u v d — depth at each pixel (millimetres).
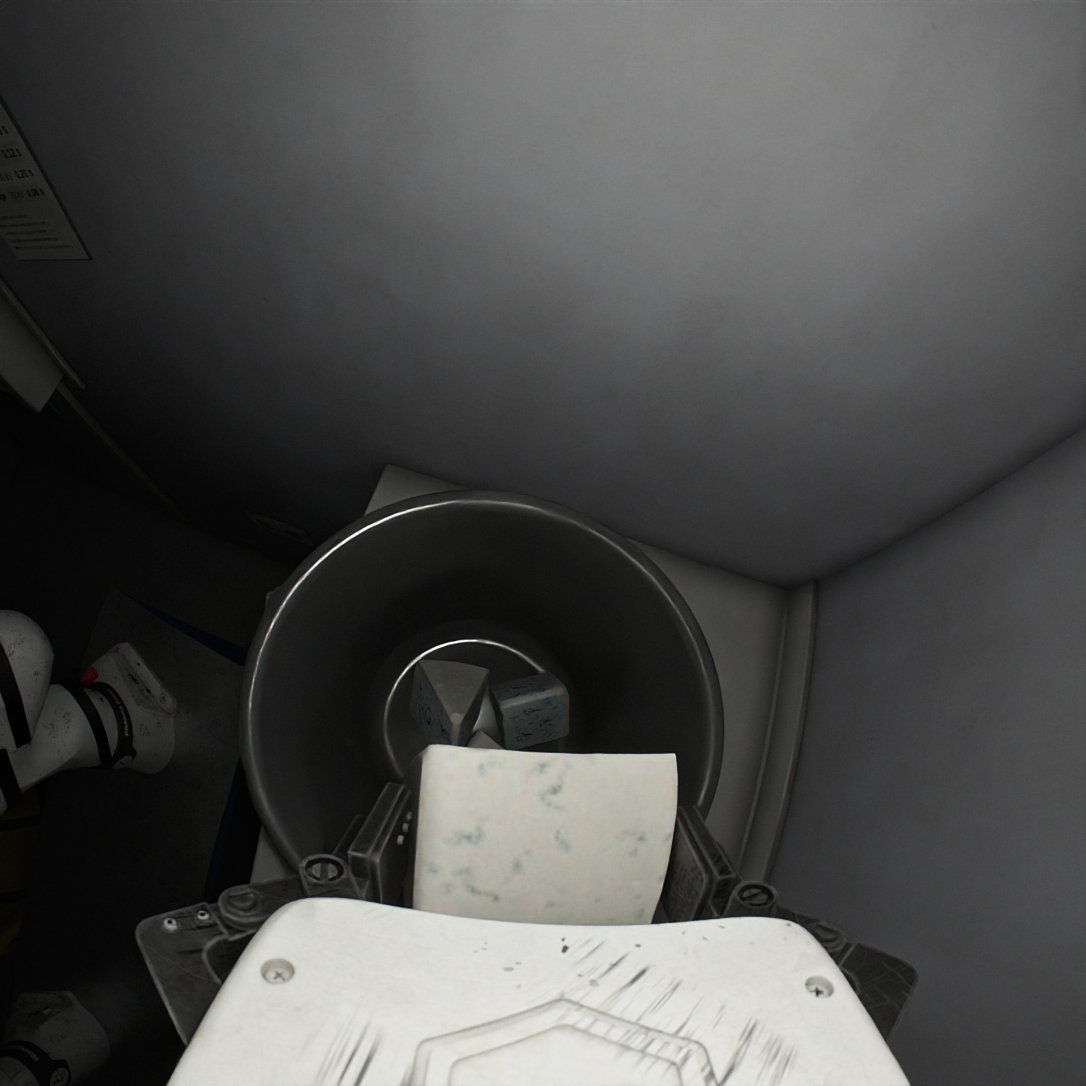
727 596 630
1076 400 192
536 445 497
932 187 145
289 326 400
